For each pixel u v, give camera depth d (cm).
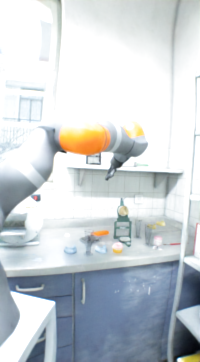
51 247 116.4
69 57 147.7
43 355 97.5
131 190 174.4
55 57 171.5
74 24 146.0
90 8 148.9
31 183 57.0
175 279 120.1
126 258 106.6
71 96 151.5
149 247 124.3
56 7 167.8
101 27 152.9
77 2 145.6
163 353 124.0
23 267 89.7
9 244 112.6
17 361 50.3
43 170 58.1
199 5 149.9
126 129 91.3
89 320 104.1
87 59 152.3
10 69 161.2
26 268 89.0
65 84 149.1
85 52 151.1
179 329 126.7
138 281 111.5
